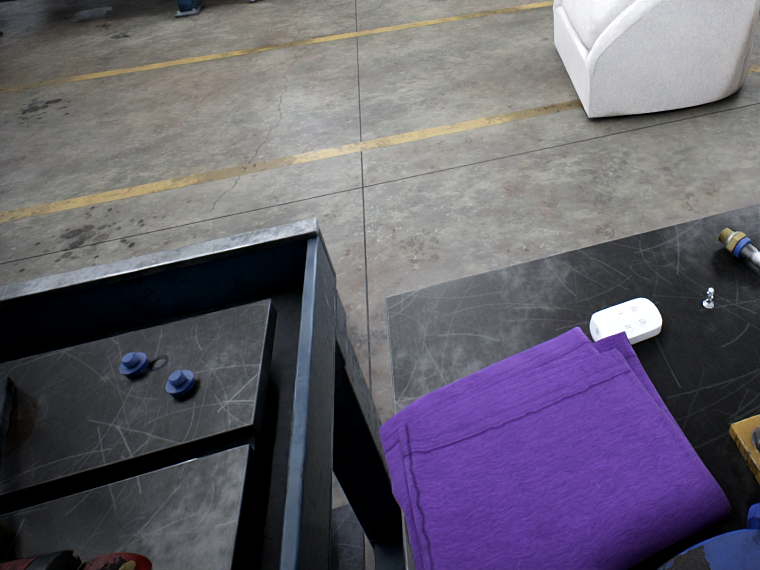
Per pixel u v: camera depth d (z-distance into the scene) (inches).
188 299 25.88
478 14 135.85
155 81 115.24
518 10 136.57
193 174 86.44
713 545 9.87
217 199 80.80
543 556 12.52
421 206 76.74
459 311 19.27
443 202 77.17
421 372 17.39
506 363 17.12
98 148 94.54
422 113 97.81
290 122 97.95
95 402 19.71
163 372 20.56
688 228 21.98
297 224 25.76
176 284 25.24
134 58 125.99
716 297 19.11
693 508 13.17
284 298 26.74
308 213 76.94
